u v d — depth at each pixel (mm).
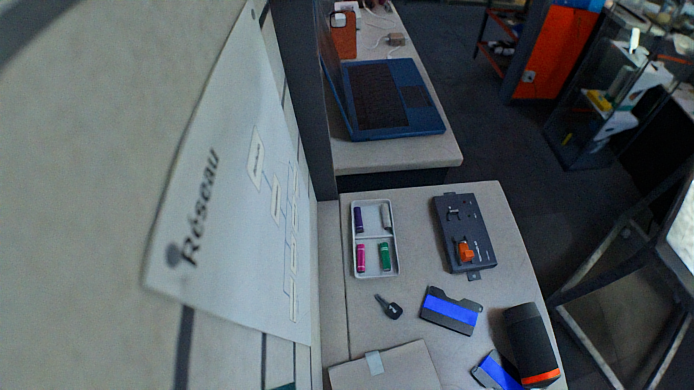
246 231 154
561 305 1112
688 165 905
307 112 363
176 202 89
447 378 369
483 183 560
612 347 1058
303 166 409
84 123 52
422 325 416
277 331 190
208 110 117
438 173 655
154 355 67
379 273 463
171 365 74
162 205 81
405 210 532
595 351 975
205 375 92
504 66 2067
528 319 356
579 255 1350
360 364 374
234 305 126
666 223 646
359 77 748
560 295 1065
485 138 1850
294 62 300
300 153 390
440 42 2605
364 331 415
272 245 205
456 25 2841
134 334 61
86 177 52
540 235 1434
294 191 313
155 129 81
